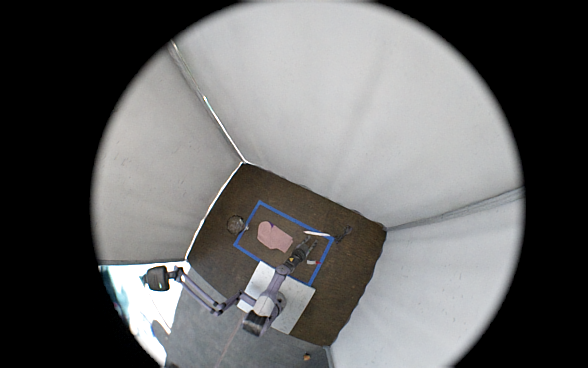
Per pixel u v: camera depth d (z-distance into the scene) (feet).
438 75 0.242
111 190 0.447
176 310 3.395
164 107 0.700
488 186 0.437
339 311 1.850
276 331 3.685
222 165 2.239
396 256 1.720
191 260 2.012
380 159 1.045
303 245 1.734
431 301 0.732
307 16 0.228
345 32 0.276
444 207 0.997
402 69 0.334
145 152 0.752
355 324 1.550
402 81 0.392
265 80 0.743
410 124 0.600
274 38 0.378
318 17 0.227
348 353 1.123
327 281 2.038
